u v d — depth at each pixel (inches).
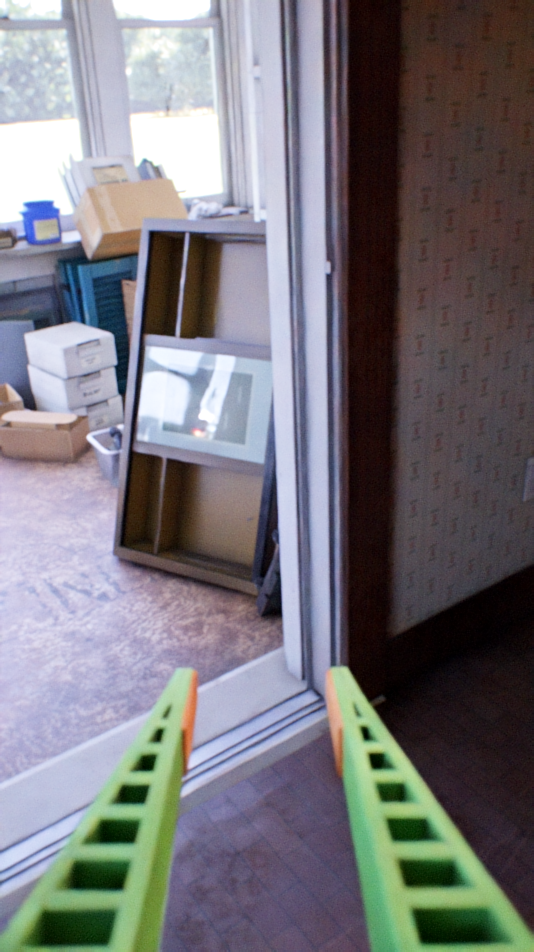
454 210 59.09
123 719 72.36
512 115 59.23
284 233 57.53
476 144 58.15
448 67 54.35
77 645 82.45
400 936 4.11
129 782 5.69
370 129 51.53
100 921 4.39
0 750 69.71
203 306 93.97
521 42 57.34
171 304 96.08
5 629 85.61
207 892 56.35
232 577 89.12
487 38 55.44
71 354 126.86
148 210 136.90
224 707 72.38
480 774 64.52
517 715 70.20
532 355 70.21
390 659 72.18
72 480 117.90
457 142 57.05
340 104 50.46
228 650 80.42
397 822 5.24
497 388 68.96
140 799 5.71
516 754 66.21
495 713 70.56
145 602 88.75
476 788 63.28
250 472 87.70
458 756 66.35
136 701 74.40
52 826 61.77
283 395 63.60
